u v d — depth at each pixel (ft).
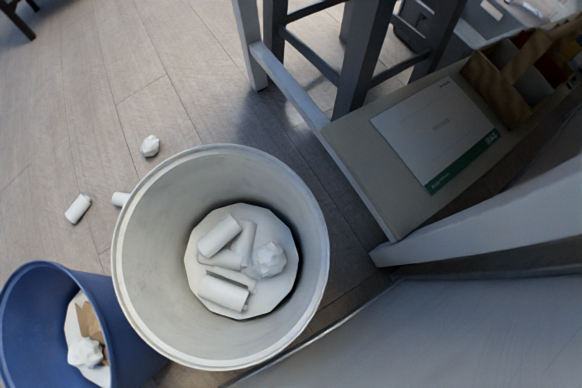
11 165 2.172
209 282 1.273
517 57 1.092
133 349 1.030
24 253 1.894
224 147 1.063
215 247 1.361
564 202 0.373
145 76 2.391
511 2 2.829
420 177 1.333
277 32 1.757
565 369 0.263
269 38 1.812
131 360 0.991
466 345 0.551
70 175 2.103
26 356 0.942
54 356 1.126
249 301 1.387
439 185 1.319
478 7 2.284
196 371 1.663
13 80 2.594
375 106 1.466
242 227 1.461
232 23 2.570
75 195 2.046
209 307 1.378
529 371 0.325
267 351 0.863
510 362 0.384
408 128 1.414
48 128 2.277
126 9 2.800
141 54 2.493
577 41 1.468
